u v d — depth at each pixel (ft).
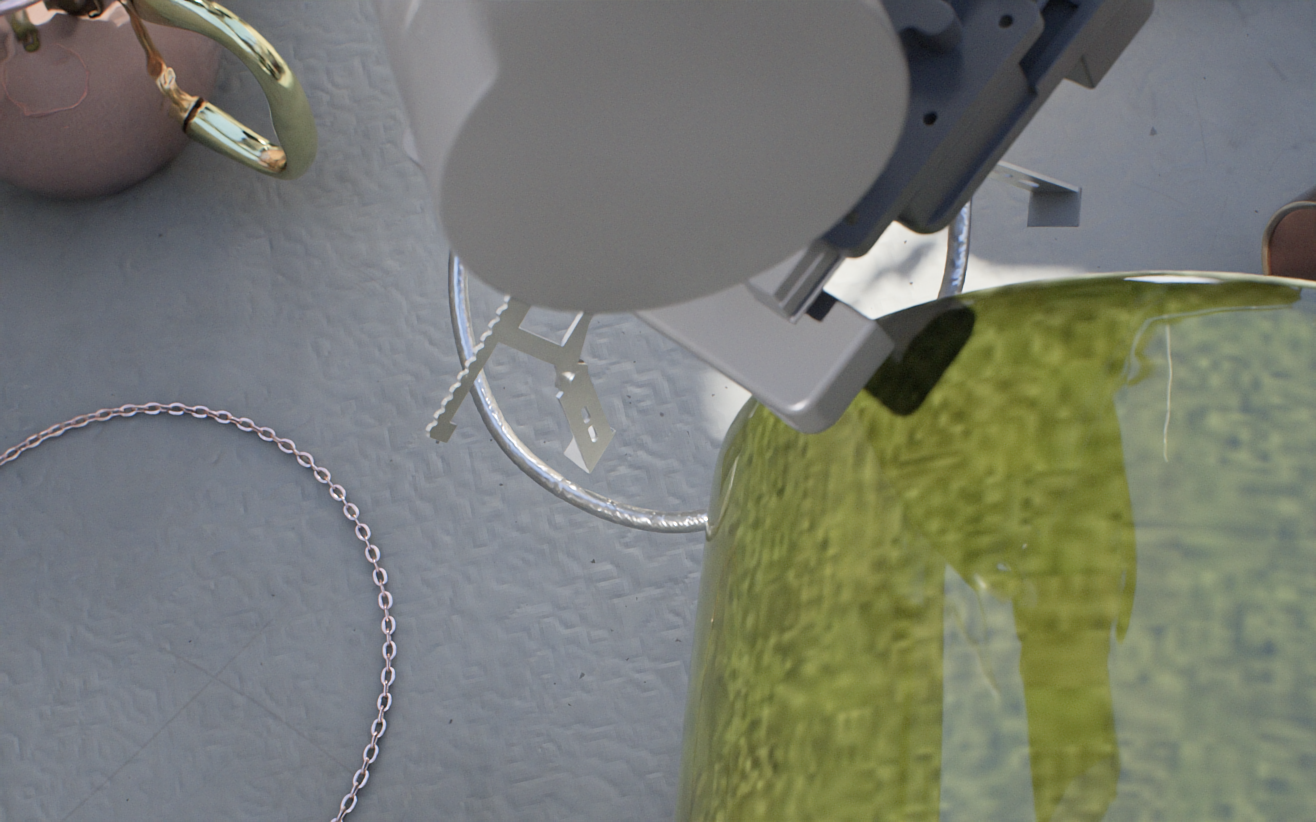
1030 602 1.261
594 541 2.000
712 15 0.814
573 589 1.985
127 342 2.116
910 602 1.302
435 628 1.983
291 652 1.986
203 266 2.139
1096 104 2.120
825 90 0.867
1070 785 1.217
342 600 2.000
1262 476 1.255
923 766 1.261
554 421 2.046
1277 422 1.266
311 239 2.139
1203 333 1.290
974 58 1.179
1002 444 1.305
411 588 1.998
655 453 2.025
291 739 1.957
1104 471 1.273
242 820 1.934
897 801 1.264
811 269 1.191
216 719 1.969
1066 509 1.273
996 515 1.290
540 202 0.876
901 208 1.178
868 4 0.836
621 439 2.033
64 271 2.151
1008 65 1.176
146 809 1.945
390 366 2.081
